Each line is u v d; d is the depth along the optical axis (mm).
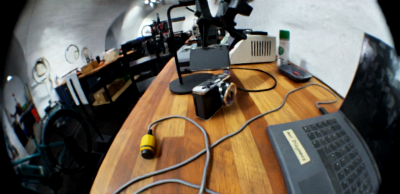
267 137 200
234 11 264
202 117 265
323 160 111
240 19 1238
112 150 208
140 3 4488
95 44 3631
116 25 4781
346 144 107
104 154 1130
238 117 258
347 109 147
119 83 2275
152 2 5141
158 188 145
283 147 158
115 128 1556
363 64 93
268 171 146
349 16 119
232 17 289
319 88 303
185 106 319
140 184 149
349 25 140
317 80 351
